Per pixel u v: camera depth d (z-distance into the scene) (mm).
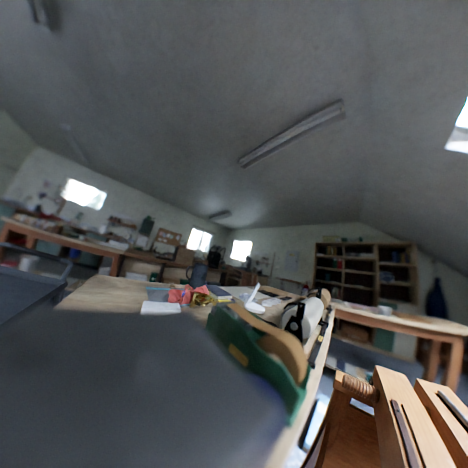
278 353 176
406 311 949
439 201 537
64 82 498
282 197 2116
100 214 2502
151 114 998
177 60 540
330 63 403
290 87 624
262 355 179
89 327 65
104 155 1730
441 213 572
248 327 276
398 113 412
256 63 528
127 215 2984
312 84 557
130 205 3041
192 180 2226
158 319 117
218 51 484
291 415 101
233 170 1738
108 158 1817
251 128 1046
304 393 141
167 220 3810
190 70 611
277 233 3651
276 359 168
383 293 1398
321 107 681
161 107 923
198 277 716
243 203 2726
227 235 5654
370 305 1487
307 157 1188
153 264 1635
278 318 542
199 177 2088
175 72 622
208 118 1016
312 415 439
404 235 1240
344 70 405
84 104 780
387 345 959
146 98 824
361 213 1778
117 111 932
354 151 901
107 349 56
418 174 582
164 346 82
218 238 5278
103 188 2535
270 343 194
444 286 745
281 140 1021
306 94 634
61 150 1550
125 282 503
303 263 2757
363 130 693
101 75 553
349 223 2212
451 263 694
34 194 1416
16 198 1142
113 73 562
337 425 164
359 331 1320
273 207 2569
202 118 1022
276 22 294
